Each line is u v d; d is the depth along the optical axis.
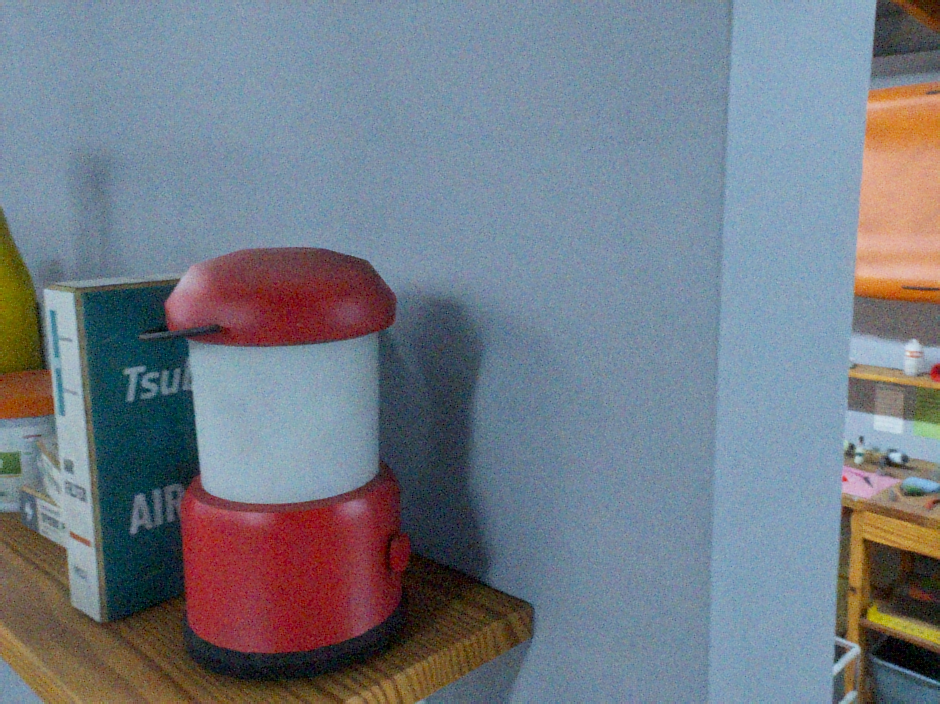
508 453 0.453
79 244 0.826
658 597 0.395
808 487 0.438
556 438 0.427
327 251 0.396
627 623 0.410
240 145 0.602
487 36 0.426
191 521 0.388
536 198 0.417
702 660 0.383
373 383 0.401
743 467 0.385
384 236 0.503
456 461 0.483
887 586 3.478
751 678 0.414
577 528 0.425
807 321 0.416
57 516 0.534
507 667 0.474
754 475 0.394
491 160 0.435
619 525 0.406
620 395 0.396
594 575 0.421
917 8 2.704
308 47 0.531
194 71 0.632
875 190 3.118
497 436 0.457
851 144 0.428
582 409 0.413
